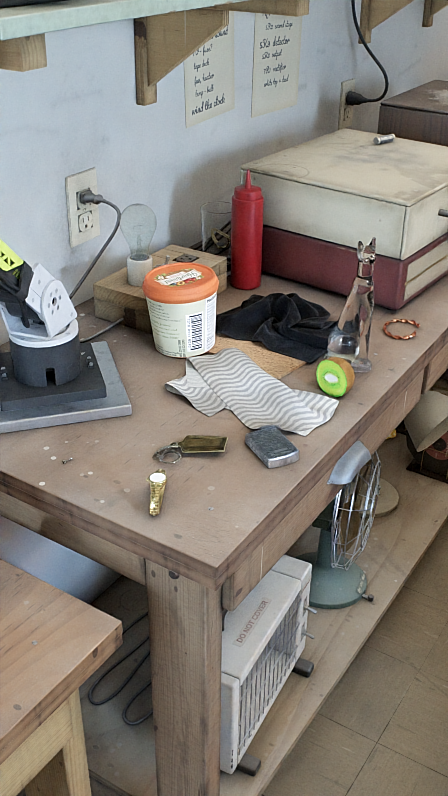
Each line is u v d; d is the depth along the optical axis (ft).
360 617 5.740
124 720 4.982
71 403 3.792
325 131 6.874
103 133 4.630
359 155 5.166
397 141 5.492
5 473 3.434
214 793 4.003
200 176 5.544
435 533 6.506
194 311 4.134
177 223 5.476
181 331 4.183
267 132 6.104
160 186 5.208
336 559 5.904
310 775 5.429
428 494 6.926
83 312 4.732
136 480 3.397
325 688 5.219
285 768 5.472
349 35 6.752
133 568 3.457
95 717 5.012
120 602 5.836
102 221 4.839
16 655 3.034
